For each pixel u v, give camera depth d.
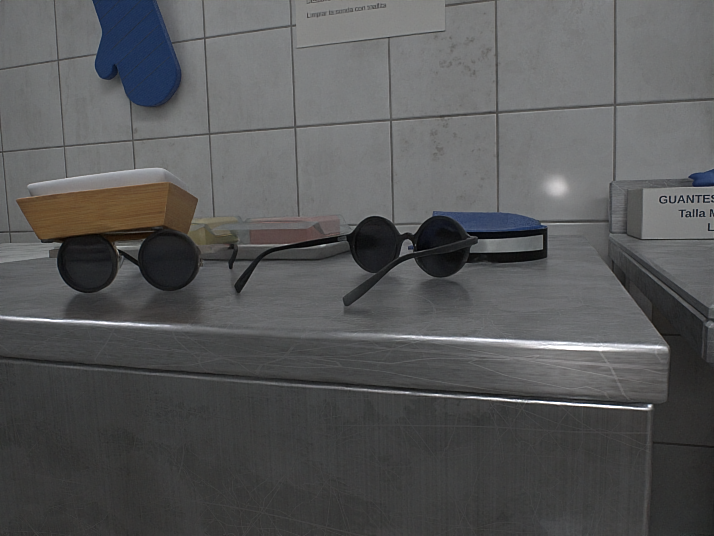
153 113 1.294
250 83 1.213
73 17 1.332
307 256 0.701
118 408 0.395
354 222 1.179
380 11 1.110
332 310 0.376
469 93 1.079
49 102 1.381
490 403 0.315
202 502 0.382
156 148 1.302
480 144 1.084
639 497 0.296
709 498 1.031
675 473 1.045
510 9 1.039
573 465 0.305
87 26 1.322
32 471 0.428
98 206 0.466
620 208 0.990
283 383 0.353
